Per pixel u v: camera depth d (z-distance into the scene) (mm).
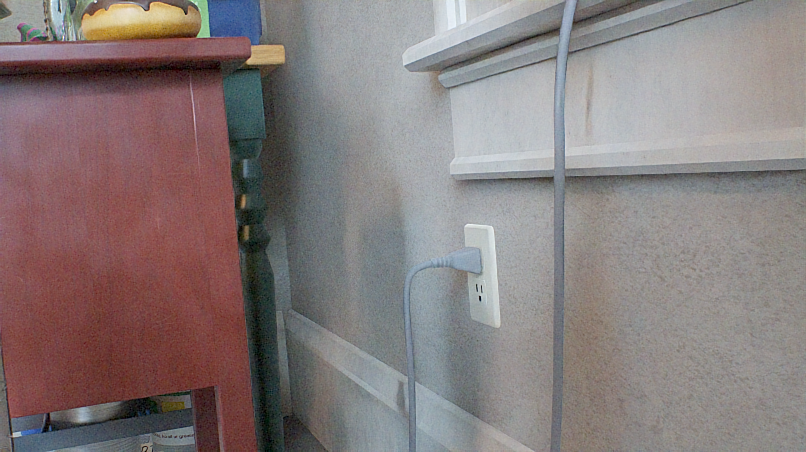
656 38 615
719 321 606
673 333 657
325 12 1469
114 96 754
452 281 1058
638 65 637
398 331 1271
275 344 1360
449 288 1069
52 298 743
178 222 777
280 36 1806
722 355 607
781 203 541
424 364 1180
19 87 728
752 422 585
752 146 527
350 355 1494
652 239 670
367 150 1325
